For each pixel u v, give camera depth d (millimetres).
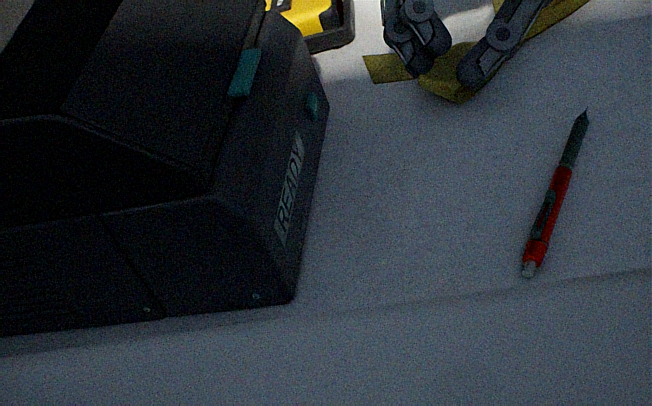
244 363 190
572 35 569
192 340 202
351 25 646
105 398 196
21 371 212
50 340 511
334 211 514
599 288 174
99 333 501
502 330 174
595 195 454
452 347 174
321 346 186
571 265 424
